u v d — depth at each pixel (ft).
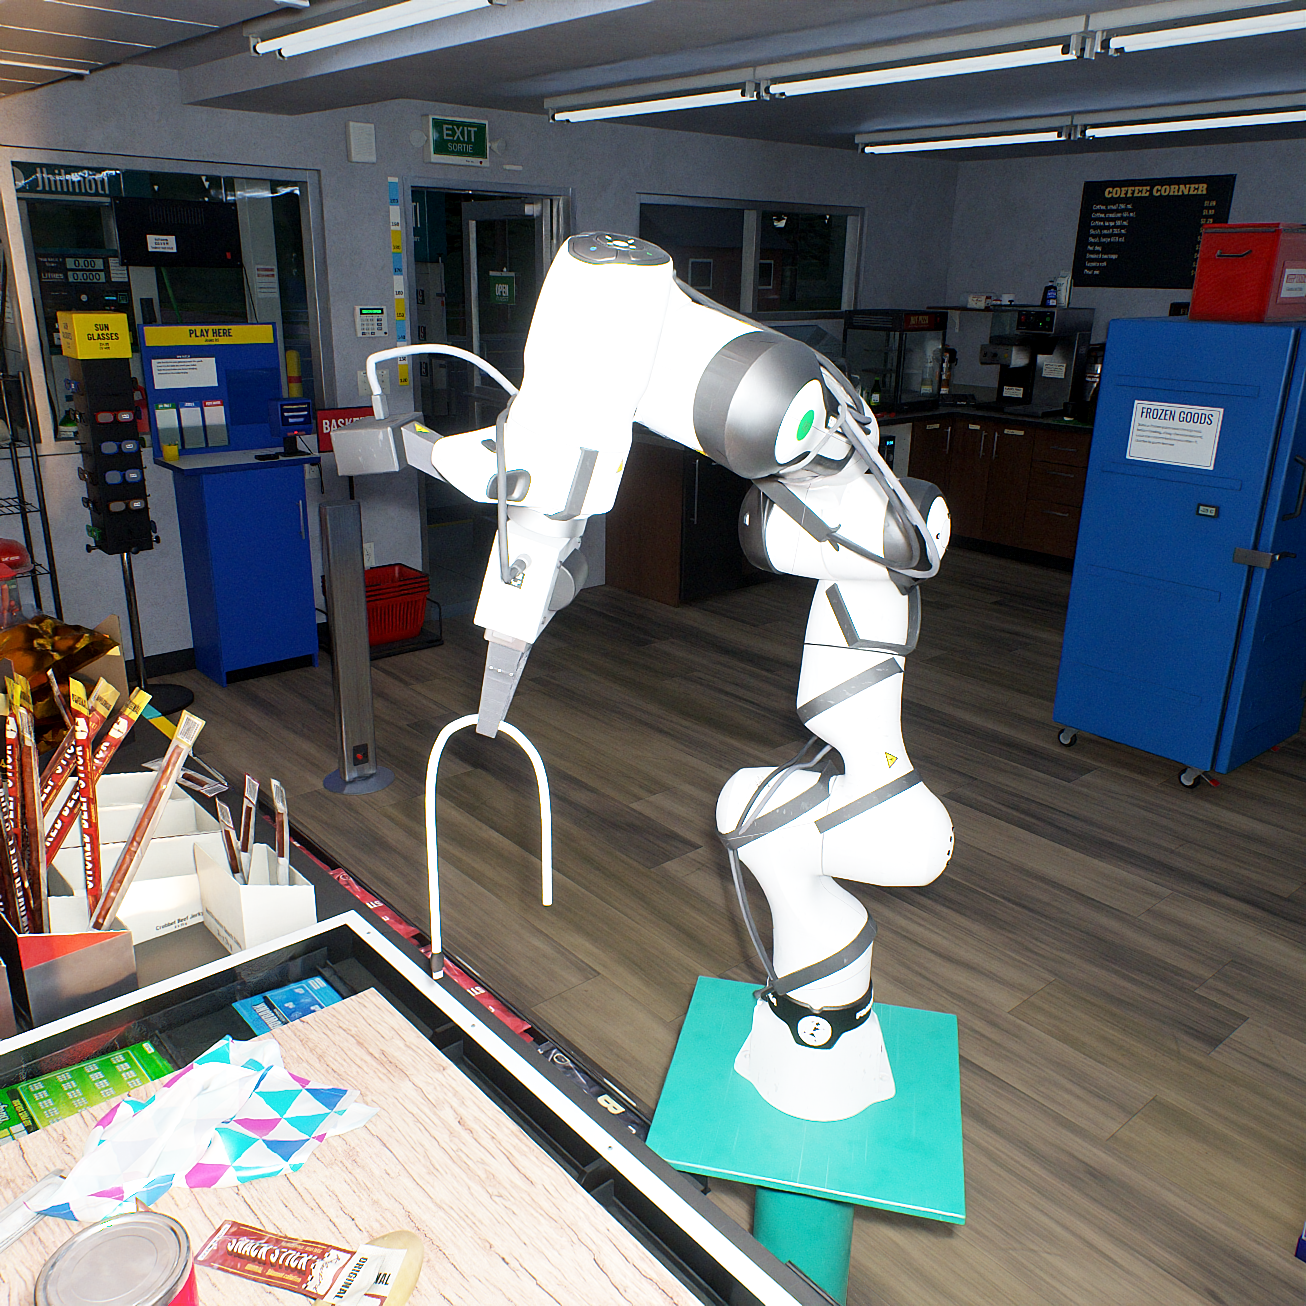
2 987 4.037
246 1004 4.408
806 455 2.805
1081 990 9.888
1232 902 11.318
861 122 18.857
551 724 15.298
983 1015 9.528
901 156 24.443
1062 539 23.196
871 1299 6.917
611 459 2.585
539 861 11.811
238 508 15.811
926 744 14.885
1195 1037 9.325
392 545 18.773
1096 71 13.735
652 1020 9.377
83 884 5.031
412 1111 3.670
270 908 4.636
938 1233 7.392
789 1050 4.271
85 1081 4.000
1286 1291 7.057
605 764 14.112
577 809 12.943
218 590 15.919
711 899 11.166
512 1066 3.874
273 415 16.062
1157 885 11.595
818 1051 4.224
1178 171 22.297
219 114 15.436
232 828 4.630
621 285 2.406
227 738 14.677
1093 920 10.948
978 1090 8.666
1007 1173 7.888
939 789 13.611
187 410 16.019
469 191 18.330
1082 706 14.371
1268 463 12.199
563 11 9.217
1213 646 12.998
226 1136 3.427
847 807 3.937
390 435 2.620
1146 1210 7.616
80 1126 3.594
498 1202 3.326
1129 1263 7.214
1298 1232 7.485
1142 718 13.806
